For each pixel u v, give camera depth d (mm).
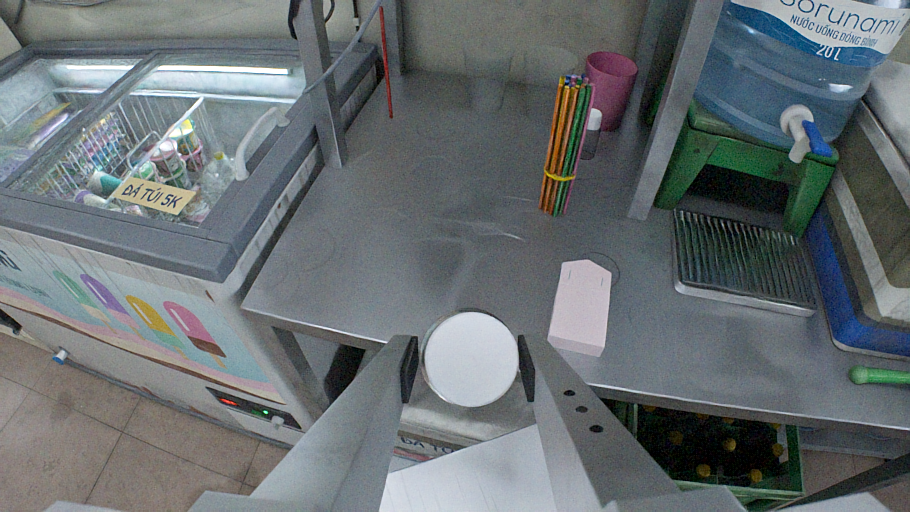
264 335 629
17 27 1020
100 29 984
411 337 166
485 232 660
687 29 458
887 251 460
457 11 828
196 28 948
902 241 436
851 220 542
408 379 140
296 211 680
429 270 617
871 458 1182
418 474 431
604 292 571
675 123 549
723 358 540
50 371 1317
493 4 803
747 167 615
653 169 609
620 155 777
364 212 680
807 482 1154
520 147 780
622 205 701
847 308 525
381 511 407
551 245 648
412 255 632
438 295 593
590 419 95
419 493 420
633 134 817
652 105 818
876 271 476
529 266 624
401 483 425
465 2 811
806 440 1150
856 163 541
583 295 568
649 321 573
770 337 557
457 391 139
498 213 683
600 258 635
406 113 837
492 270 619
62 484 1096
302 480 71
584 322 544
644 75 802
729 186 740
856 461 1180
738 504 54
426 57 917
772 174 611
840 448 1133
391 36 855
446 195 704
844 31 407
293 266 616
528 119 832
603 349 548
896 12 386
